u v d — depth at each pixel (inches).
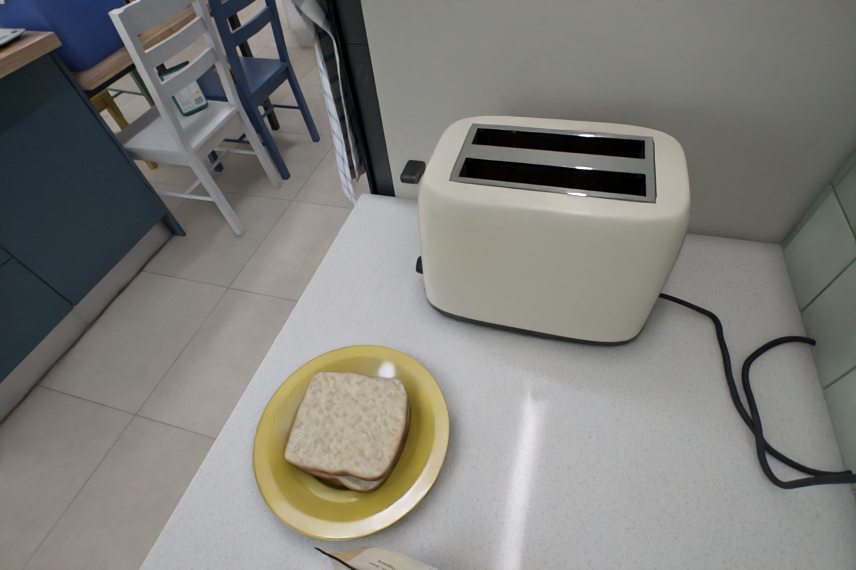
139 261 76.99
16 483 54.73
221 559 15.42
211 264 77.00
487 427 17.61
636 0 16.24
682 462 16.13
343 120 29.85
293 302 69.74
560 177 16.26
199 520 16.31
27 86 54.61
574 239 14.92
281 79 86.19
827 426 16.49
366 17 19.52
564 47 18.17
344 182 31.36
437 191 15.74
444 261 17.90
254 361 63.24
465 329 20.71
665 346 19.22
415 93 21.70
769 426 16.68
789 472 15.61
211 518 16.32
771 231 22.00
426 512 15.81
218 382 61.52
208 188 72.95
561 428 17.32
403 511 15.19
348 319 21.70
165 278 75.77
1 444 58.33
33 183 57.06
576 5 16.90
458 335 20.53
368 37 20.20
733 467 15.87
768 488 15.34
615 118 19.84
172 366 63.93
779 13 15.36
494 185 15.52
